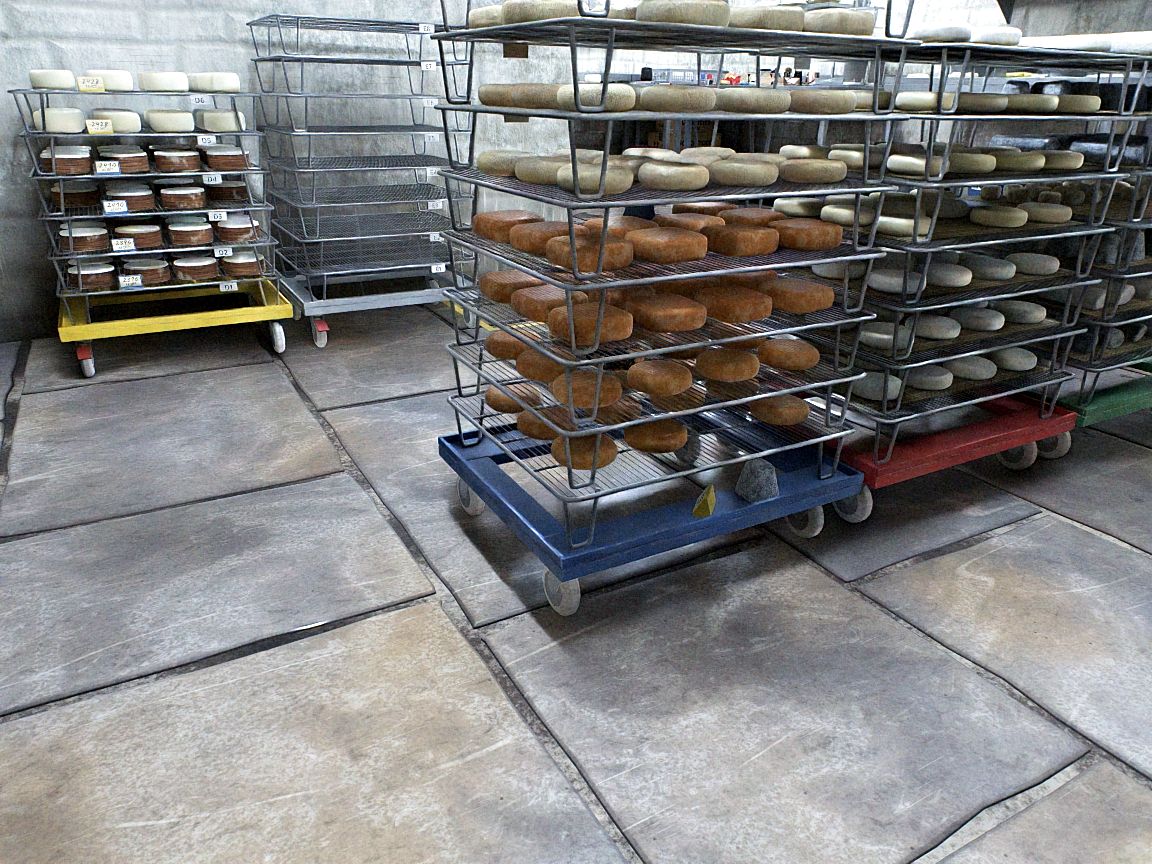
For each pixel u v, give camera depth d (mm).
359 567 1501
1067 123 4416
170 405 2236
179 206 2426
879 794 1035
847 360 1755
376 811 996
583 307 1261
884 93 1506
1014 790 1048
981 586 1481
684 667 1257
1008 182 1453
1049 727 1152
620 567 1517
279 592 1422
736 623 1364
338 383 2428
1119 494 1839
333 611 1373
